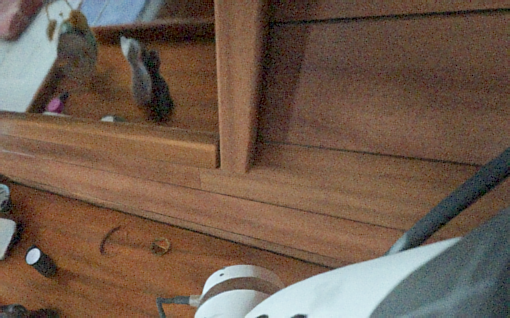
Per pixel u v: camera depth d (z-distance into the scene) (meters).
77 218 0.567
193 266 0.455
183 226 0.480
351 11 0.150
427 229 0.074
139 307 0.468
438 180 0.212
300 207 0.307
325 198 0.279
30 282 0.563
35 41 0.249
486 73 0.149
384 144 0.206
